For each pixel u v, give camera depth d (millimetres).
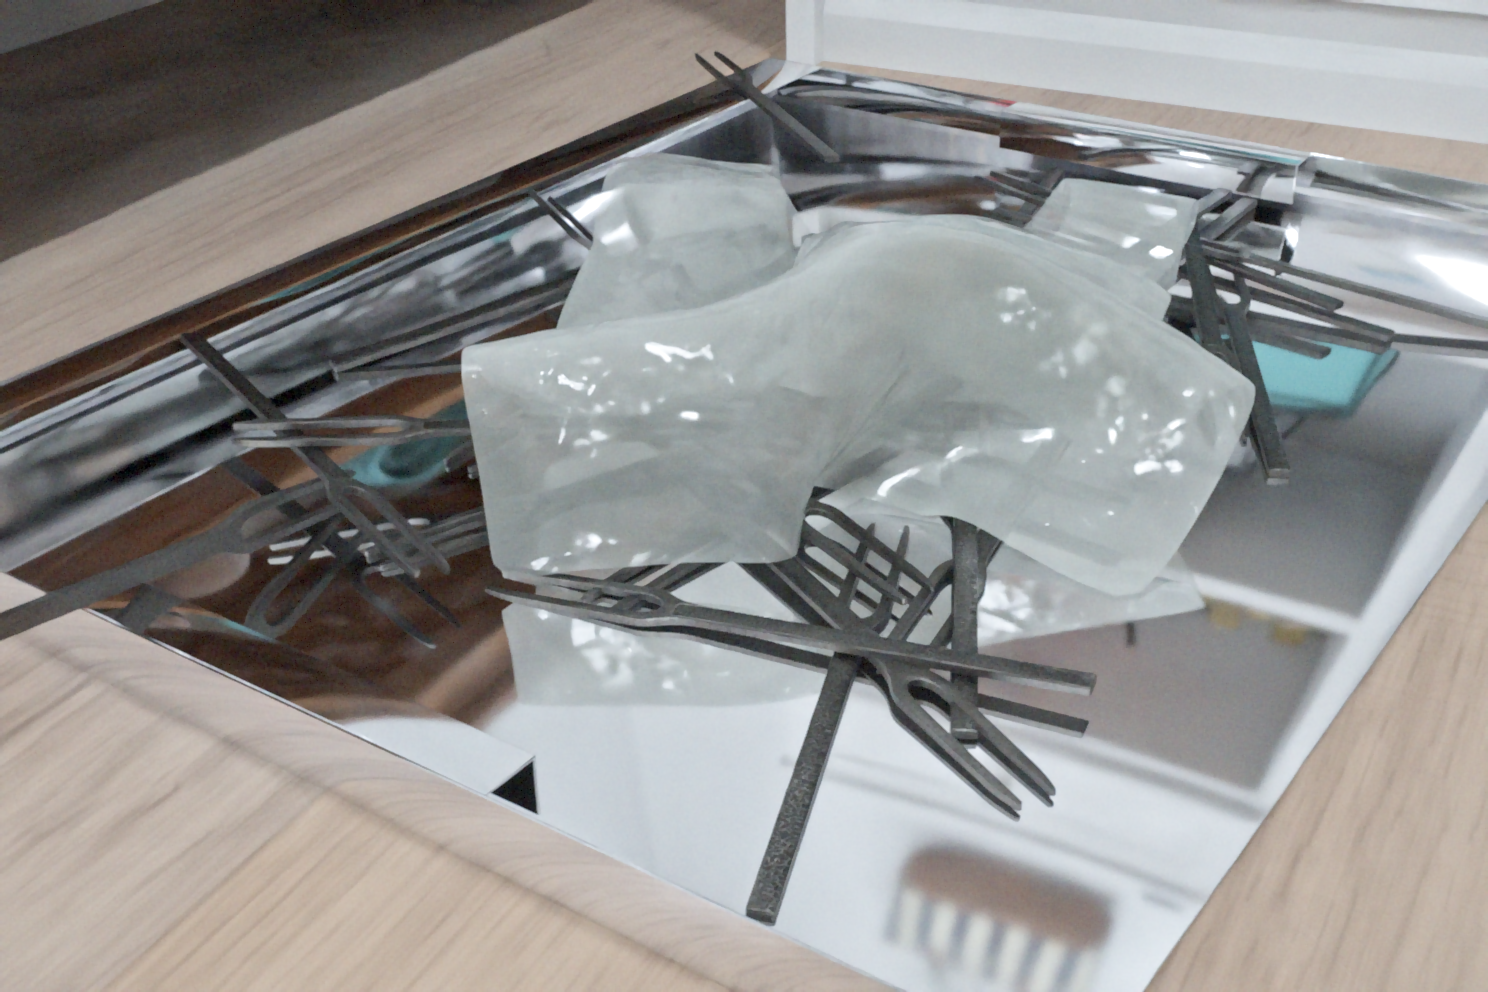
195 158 994
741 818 497
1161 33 1037
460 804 477
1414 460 668
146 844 494
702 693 548
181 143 1017
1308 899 467
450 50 1173
